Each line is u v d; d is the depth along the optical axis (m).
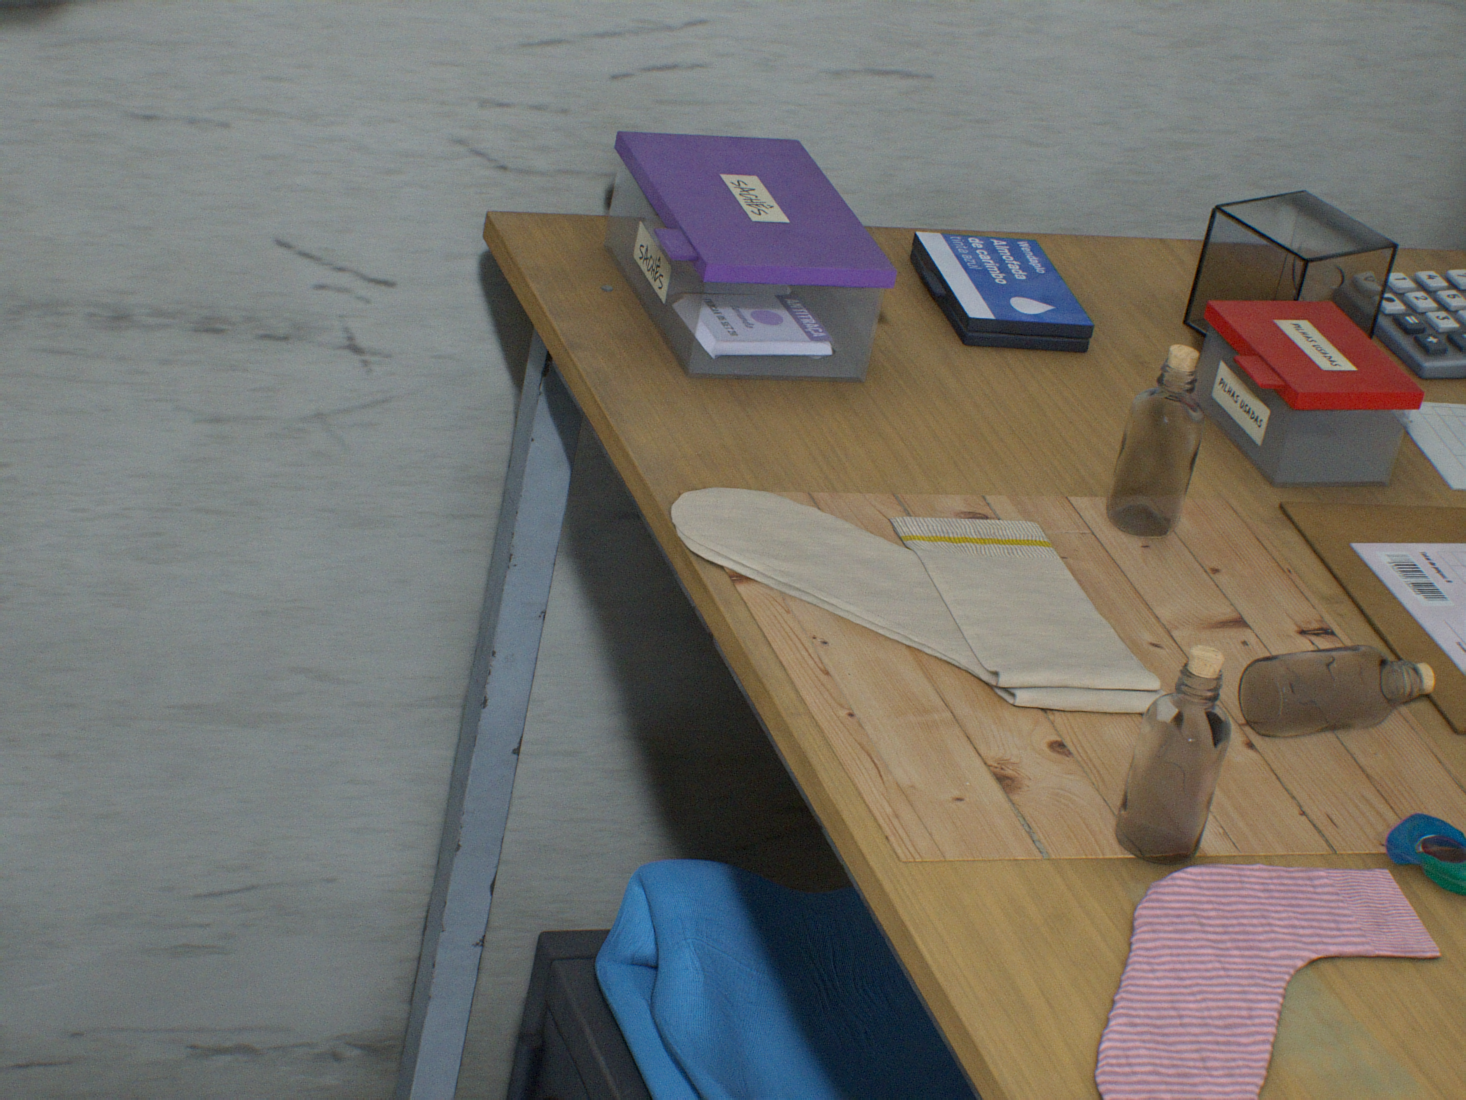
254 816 2.645
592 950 2.457
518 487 2.398
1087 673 1.968
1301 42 2.596
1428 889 1.885
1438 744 2.009
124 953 2.667
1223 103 2.601
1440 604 2.132
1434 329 2.433
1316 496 2.231
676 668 2.689
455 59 2.422
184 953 2.682
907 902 1.792
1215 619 2.079
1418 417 2.345
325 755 2.638
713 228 2.221
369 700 2.628
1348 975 1.807
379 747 2.648
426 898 2.720
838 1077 2.348
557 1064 2.435
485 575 2.608
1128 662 2.002
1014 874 1.829
